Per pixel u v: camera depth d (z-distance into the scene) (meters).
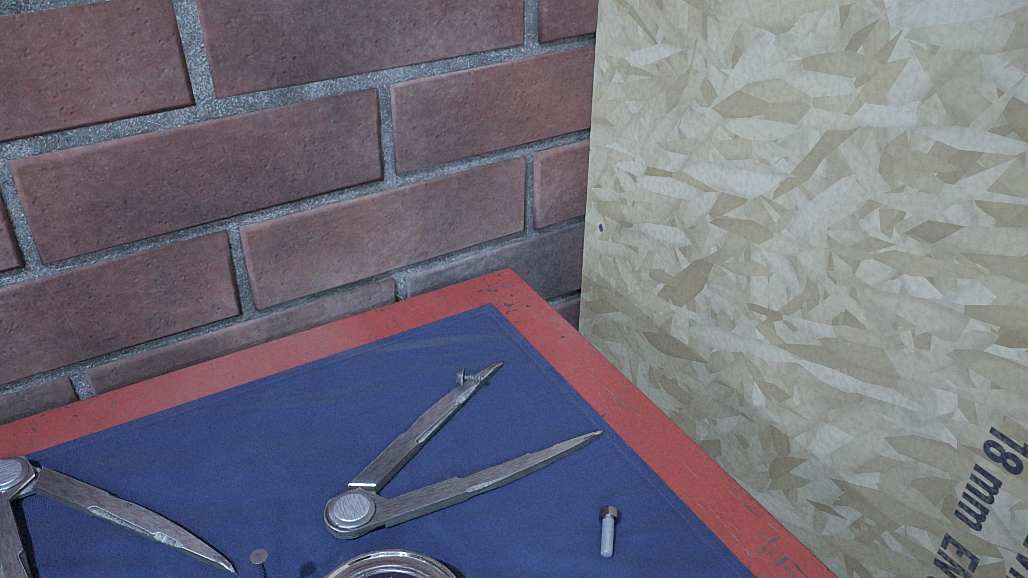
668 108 0.580
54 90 0.469
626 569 0.424
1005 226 0.394
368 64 0.554
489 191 0.650
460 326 0.585
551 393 0.530
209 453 0.487
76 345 0.546
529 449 0.491
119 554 0.430
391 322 0.590
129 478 0.471
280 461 0.482
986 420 0.432
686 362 0.645
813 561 0.430
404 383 0.537
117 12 0.465
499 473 0.467
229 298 0.584
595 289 0.732
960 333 0.431
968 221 0.410
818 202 0.488
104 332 0.551
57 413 0.515
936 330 0.443
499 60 0.604
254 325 0.605
